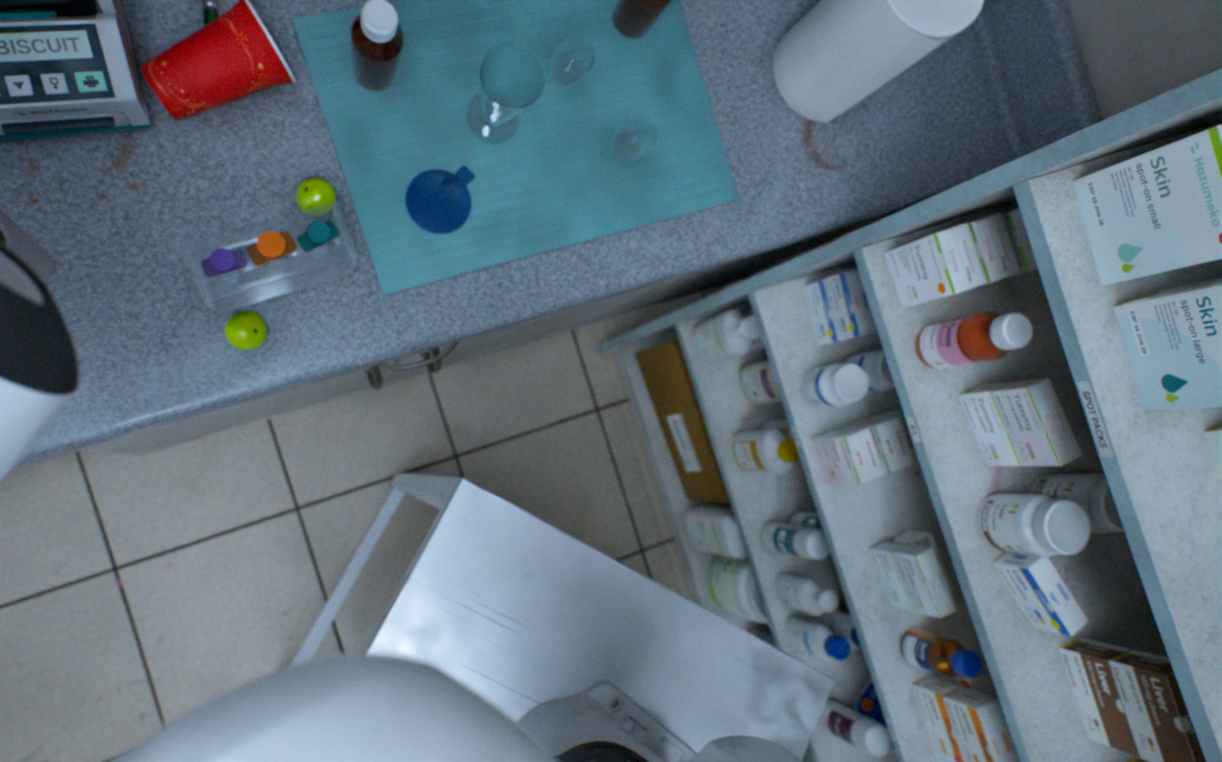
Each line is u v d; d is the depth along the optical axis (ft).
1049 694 3.342
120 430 2.807
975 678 4.010
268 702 0.801
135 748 0.842
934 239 3.043
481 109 3.166
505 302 3.146
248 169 2.953
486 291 3.131
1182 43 3.145
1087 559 3.432
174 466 5.543
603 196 3.264
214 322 2.890
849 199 3.546
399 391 5.929
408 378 5.951
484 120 3.166
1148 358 2.511
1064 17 3.464
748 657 3.234
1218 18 3.024
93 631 5.371
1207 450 2.615
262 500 5.659
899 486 4.220
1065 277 2.536
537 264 3.187
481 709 0.861
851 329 3.882
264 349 2.923
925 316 3.329
